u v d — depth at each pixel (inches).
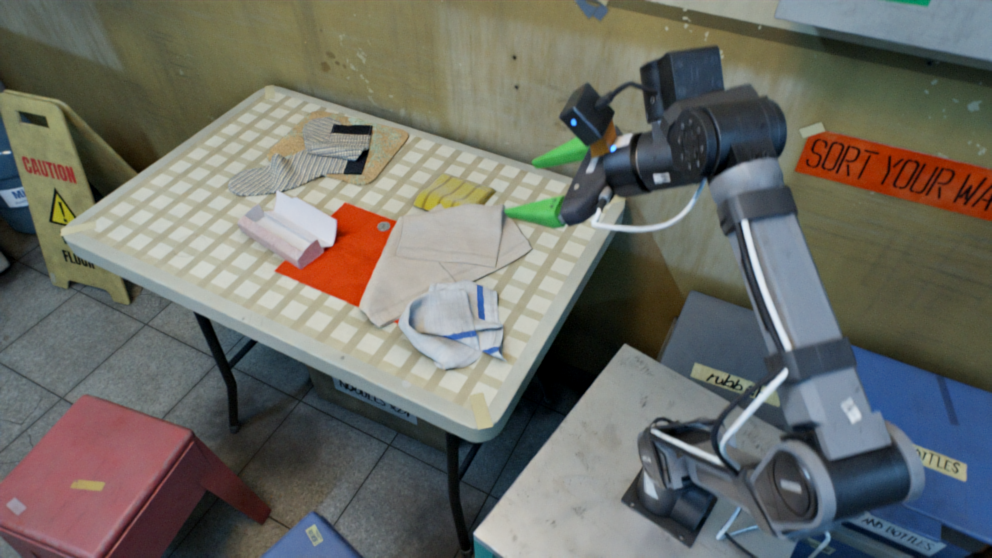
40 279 83.69
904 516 40.17
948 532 40.42
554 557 31.25
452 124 54.43
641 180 24.75
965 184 38.41
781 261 19.13
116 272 46.58
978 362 46.17
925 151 38.26
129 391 72.22
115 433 49.67
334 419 69.70
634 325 60.74
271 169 51.78
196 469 51.23
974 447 43.21
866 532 44.67
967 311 43.91
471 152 53.83
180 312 79.88
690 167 21.01
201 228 47.68
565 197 25.43
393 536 61.24
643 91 23.01
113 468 47.74
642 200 50.41
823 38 36.73
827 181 42.31
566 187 50.71
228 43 60.92
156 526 48.30
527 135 51.44
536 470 34.26
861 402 18.15
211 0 58.09
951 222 40.36
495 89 49.88
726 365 47.68
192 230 47.54
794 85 39.20
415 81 53.16
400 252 44.94
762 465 19.93
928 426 44.26
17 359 75.23
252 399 71.44
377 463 66.24
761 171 19.51
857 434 17.87
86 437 49.46
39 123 73.24
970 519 39.97
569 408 70.49
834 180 41.98
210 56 63.46
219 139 55.14
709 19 38.93
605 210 48.86
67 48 74.64
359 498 63.75
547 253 45.81
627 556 31.27
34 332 77.88
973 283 42.37
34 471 47.63
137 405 71.00
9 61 83.12
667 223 23.98
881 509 40.47
